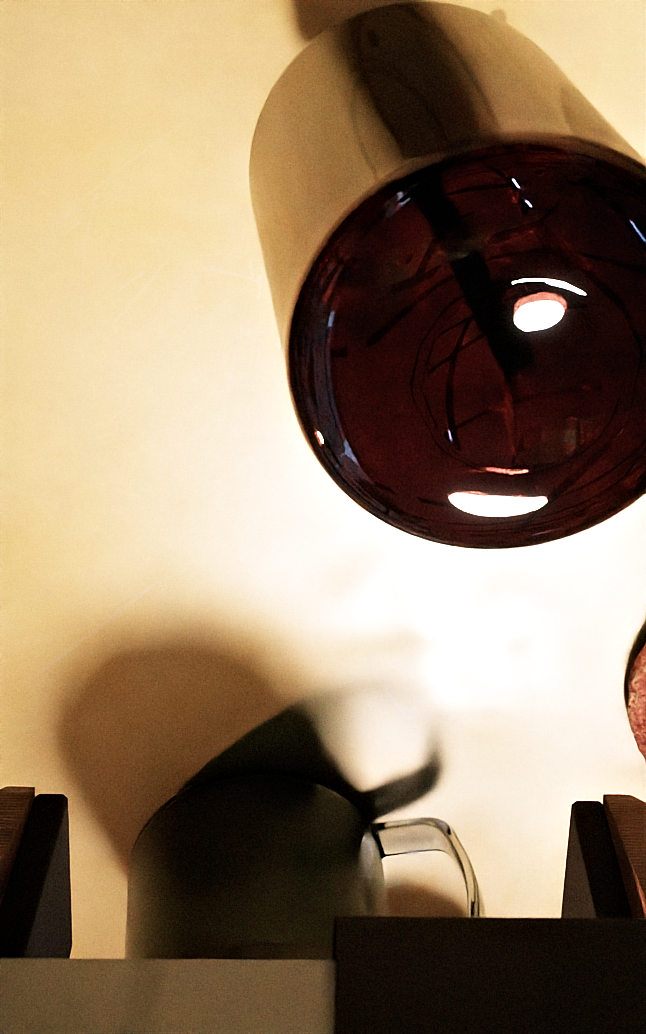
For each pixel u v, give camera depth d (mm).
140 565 493
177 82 426
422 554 505
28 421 466
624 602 524
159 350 461
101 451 474
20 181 433
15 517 480
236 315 459
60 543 486
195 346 462
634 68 440
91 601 497
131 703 517
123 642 506
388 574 507
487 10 428
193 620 505
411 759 543
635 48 438
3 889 90
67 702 514
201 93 428
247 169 439
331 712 529
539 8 429
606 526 509
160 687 516
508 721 541
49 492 478
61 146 430
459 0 425
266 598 505
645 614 528
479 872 571
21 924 88
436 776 548
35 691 510
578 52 436
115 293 451
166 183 438
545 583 517
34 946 89
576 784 558
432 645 522
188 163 436
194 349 462
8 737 517
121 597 498
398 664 524
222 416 473
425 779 548
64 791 530
